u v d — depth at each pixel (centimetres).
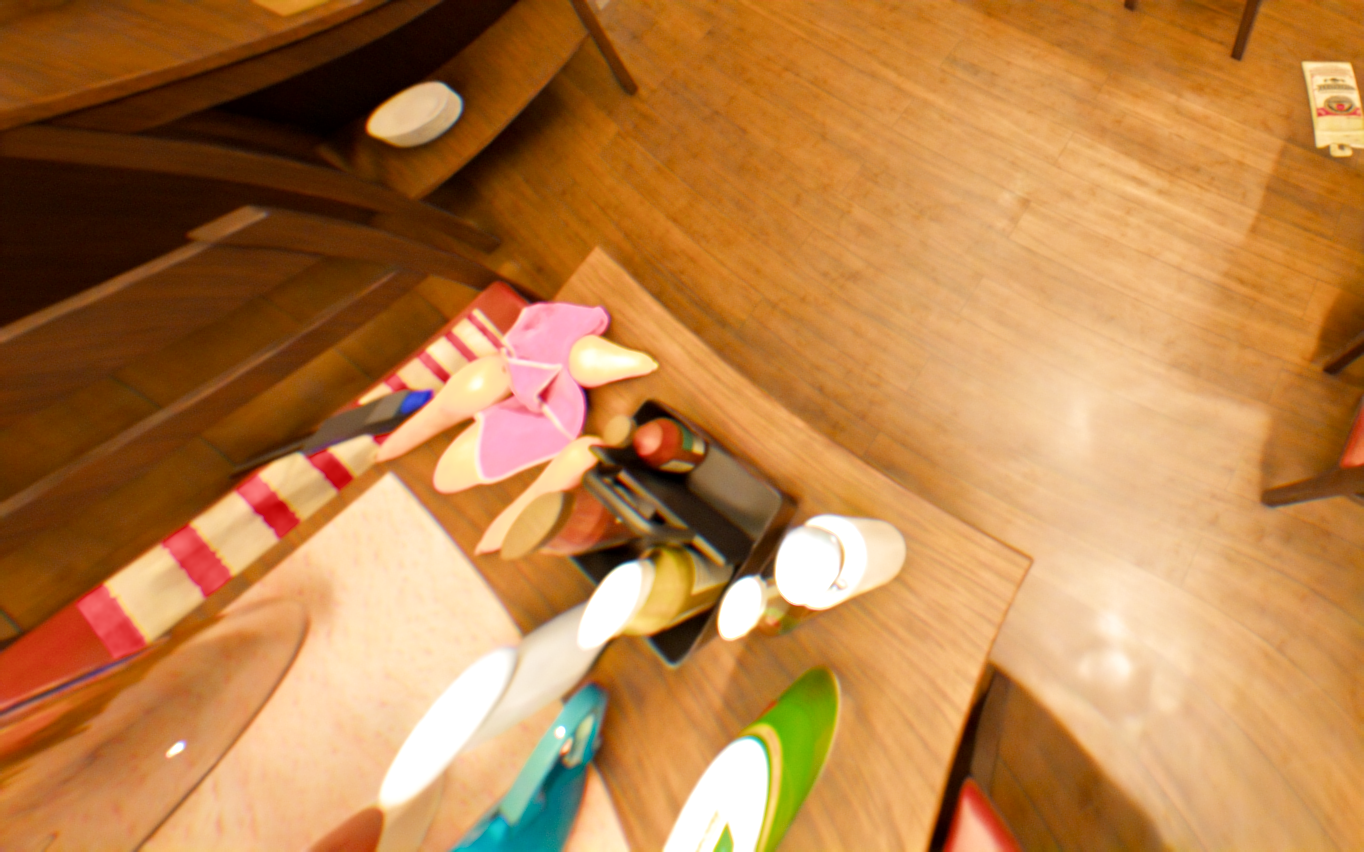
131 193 138.8
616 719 60.1
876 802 56.6
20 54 108.2
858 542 52.2
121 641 88.5
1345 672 110.0
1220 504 129.8
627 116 194.8
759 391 80.4
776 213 177.8
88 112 105.5
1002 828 72.6
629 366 77.2
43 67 106.4
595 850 57.1
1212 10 228.2
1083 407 147.2
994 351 156.3
